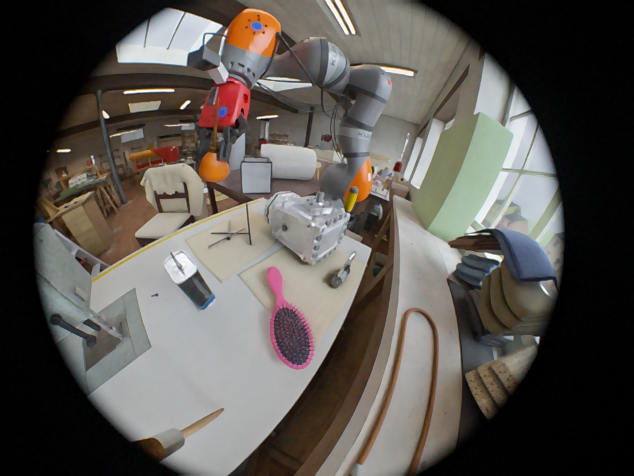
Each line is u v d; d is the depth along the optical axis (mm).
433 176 585
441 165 497
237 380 140
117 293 163
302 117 4980
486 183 261
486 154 214
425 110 1838
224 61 118
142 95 1379
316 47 150
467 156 278
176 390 93
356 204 2325
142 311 167
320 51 157
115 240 1035
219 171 241
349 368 502
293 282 315
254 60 137
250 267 331
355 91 294
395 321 180
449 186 398
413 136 3121
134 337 122
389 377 110
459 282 261
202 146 215
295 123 5304
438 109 1131
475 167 272
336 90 314
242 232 439
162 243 330
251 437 71
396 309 200
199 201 1029
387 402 80
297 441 214
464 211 375
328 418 304
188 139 6203
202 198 1047
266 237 437
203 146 217
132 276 214
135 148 3716
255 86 2718
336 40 817
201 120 188
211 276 287
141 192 2398
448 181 411
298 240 351
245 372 153
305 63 188
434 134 1545
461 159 312
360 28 504
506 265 95
